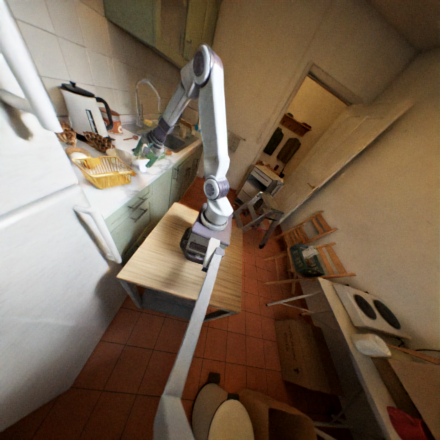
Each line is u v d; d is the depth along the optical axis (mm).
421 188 1052
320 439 920
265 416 646
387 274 1057
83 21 643
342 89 1672
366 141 1412
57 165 262
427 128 1146
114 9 698
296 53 1535
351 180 1615
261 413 670
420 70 1351
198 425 662
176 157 1026
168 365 870
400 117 1367
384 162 1356
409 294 925
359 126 1553
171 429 98
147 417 715
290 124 3557
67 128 606
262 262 1866
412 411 549
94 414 663
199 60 285
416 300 890
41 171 242
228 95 1871
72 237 355
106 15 715
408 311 904
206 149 382
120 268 707
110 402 701
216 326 1125
